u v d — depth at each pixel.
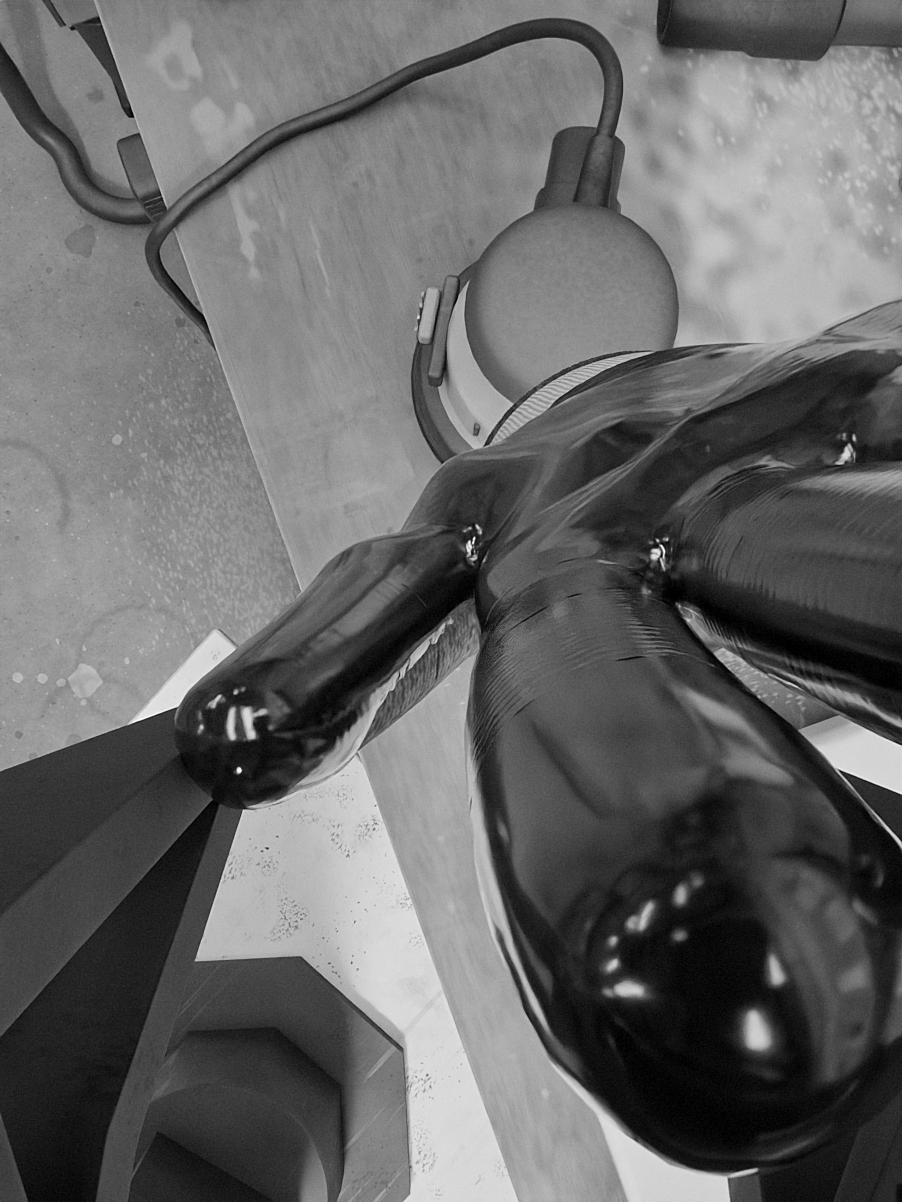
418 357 0.468
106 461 1.369
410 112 0.495
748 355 0.183
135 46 0.494
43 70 1.374
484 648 0.097
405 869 0.491
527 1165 0.490
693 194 0.497
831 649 0.068
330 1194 0.561
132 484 1.369
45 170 1.373
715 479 0.113
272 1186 0.548
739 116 0.497
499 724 0.069
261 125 0.494
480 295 0.367
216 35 0.494
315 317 0.493
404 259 0.494
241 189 0.494
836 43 0.481
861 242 0.497
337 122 0.495
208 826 0.124
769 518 0.086
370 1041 0.622
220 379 1.372
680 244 0.496
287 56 0.495
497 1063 0.490
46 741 1.364
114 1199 0.100
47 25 1.375
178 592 1.368
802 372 0.122
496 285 0.364
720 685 0.059
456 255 0.495
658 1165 0.433
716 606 0.093
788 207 0.497
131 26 0.494
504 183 0.495
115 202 1.341
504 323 0.363
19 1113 0.098
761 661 0.084
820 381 0.119
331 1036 0.622
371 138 0.495
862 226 0.497
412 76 0.473
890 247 0.498
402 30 0.496
